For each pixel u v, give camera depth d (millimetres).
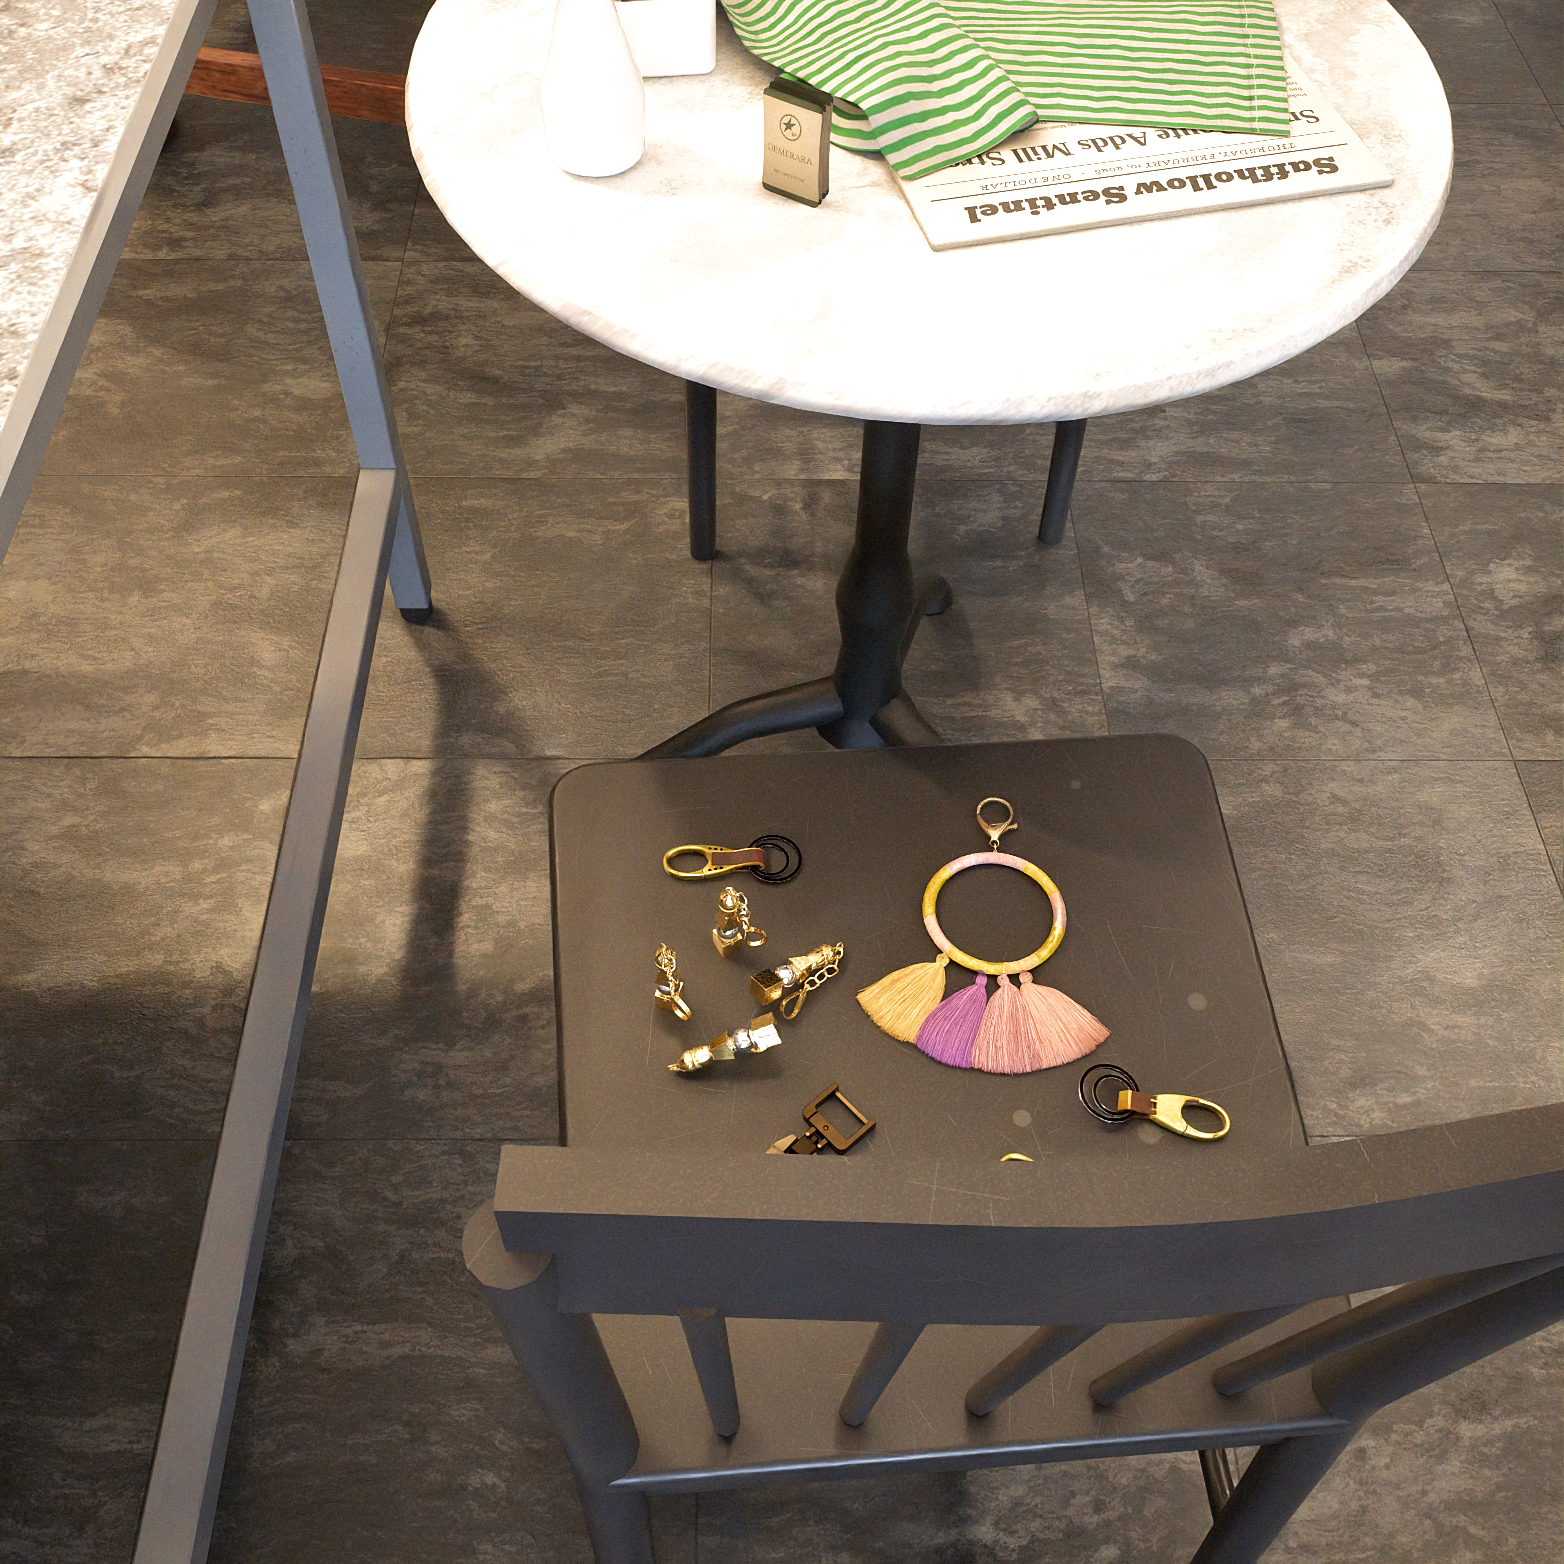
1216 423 1937
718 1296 463
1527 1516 1202
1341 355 2019
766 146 900
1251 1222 421
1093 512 1840
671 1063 910
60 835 1544
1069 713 1660
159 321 2012
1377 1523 1197
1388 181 934
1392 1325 617
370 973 1460
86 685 1656
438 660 1686
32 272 762
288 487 1838
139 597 1731
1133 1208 420
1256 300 870
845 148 946
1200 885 989
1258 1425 799
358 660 1398
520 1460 1211
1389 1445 1231
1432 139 968
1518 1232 468
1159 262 889
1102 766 1044
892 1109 895
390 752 1612
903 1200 420
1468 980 1479
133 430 1890
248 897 1506
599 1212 417
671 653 1699
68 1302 1276
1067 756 1048
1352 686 1690
